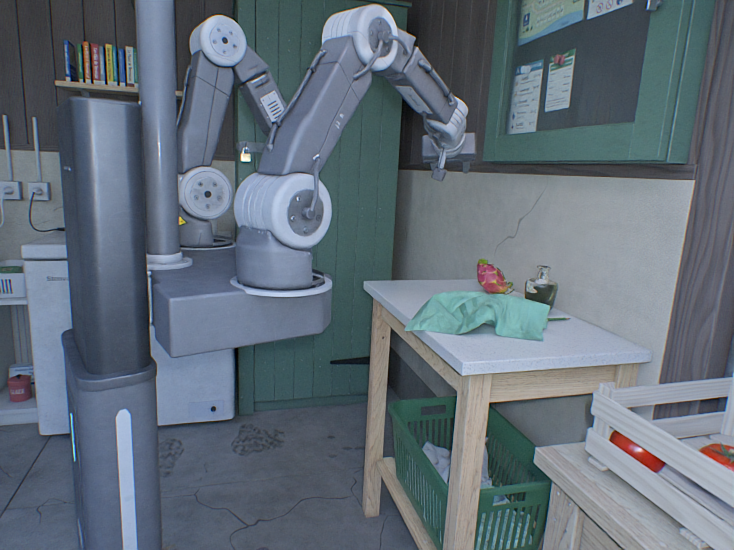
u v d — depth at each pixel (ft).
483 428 3.410
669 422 2.320
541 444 4.901
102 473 2.288
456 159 3.550
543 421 4.867
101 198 2.102
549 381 3.537
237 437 7.329
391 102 7.558
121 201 2.148
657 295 3.579
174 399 7.267
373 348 5.405
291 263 2.184
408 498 5.018
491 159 5.283
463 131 3.243
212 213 3.211
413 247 8.129
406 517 4.741
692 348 3.311
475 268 6.146
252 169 7.214
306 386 8.149
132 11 7.826
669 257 3.480
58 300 6.575
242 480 6.339
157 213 2.523
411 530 4.602
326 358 8.142
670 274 3.474
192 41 3.139
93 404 2.215
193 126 3.103
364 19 2.307
